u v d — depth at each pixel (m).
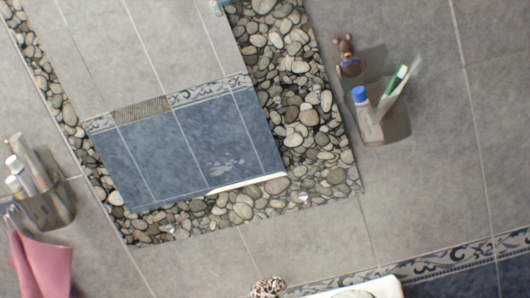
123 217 1.316
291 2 1.061
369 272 1.384
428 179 1.249
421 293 1.413
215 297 1.442
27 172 1.220
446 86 1.142
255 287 1.332
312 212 1.302
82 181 1.286
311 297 1.409
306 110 1.167
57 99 1.175
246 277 1.405
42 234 1.368
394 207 1.288
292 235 1.335
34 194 1.234
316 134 1.193
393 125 1.189
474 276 1.382
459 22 1.075
